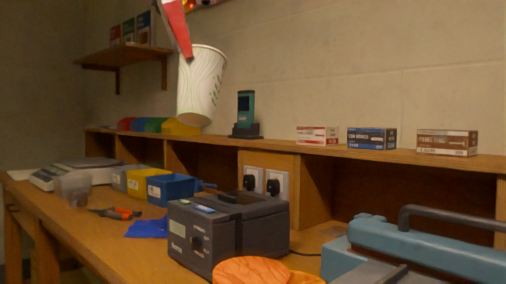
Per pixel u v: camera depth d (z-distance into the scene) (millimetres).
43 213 1114
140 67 2010
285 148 959
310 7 1117
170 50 1707
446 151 713
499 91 756
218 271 548
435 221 846
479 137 786
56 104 2590
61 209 1143
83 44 2699
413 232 540
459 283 490
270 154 1015
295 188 950
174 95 1744
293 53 1174
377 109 962
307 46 1130
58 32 2574
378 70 956
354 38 1006
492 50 763
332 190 1053
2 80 2353
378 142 824
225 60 544
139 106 2034
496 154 764
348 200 1019
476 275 458
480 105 783
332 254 627
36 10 2469
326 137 938
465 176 795
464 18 800
